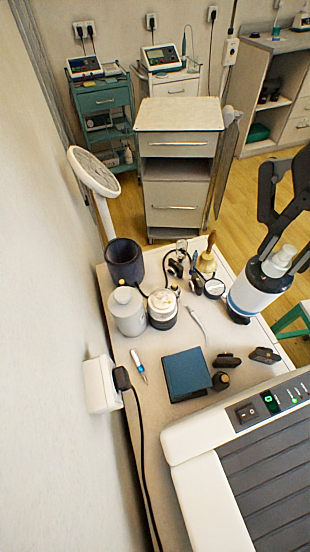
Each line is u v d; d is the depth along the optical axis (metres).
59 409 0.227
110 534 0.263
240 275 0.293
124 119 2.019
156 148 1.134
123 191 2.226
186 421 0.339
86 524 0.213
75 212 0.776
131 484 0.434
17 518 0.133
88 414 0.308
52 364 0.242
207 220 1.710
